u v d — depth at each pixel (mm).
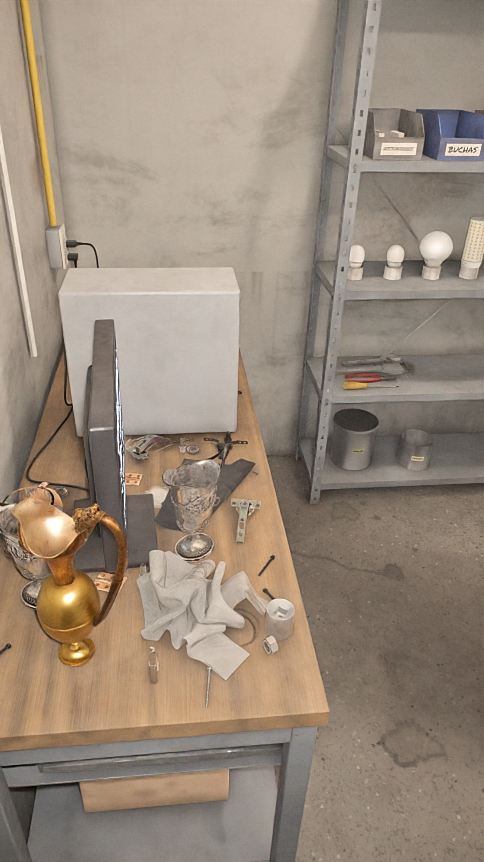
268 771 1355
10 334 1376
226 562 1118
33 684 896
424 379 2372
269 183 2160
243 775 1346
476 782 1563
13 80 1477
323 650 1893
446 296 2071
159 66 1939
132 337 1324
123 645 958
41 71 1817
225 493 1269
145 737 861
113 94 1967
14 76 1488
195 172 2117
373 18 1621
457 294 2071
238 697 887
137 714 861
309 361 2481
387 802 1516
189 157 2089
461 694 1776
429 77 2032
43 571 972
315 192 2192
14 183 1455
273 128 2067
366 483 2472
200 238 2238
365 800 1519
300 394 2634
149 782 1234
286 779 978
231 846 1226
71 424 1504
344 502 2512
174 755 993
